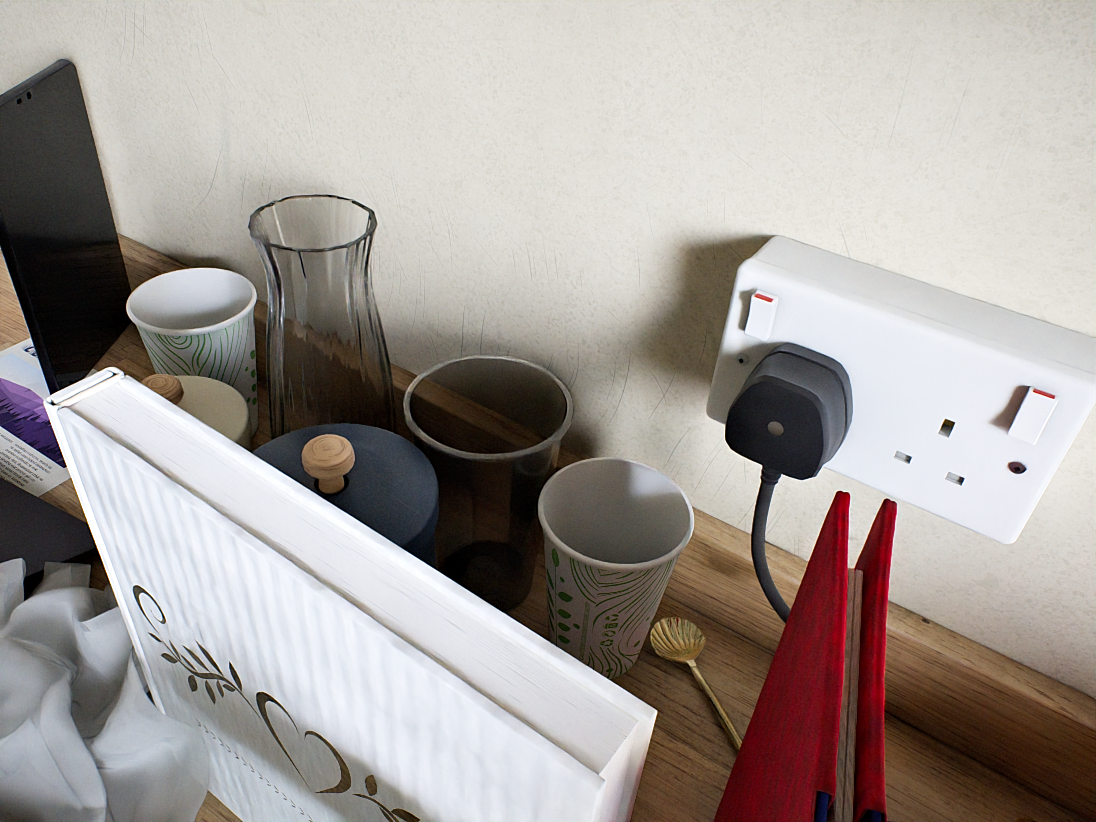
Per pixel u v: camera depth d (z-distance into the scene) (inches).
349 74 20.17
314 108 21.34
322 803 13.41
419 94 19.32
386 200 21.55
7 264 23.04
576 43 16.62
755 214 16.33
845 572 10.77
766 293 15.06
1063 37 12.43
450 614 9.85
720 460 19.78
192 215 26.47
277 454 17.12
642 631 18.97
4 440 24.67
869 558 11.49
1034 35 12.60
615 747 8.72
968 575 17.69
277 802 14.85
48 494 23.20
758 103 15.27
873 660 9.77
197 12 21.93
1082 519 15.79
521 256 20.03
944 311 14.42
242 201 24.77
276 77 21.53
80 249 25.85
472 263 21.00
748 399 15.00
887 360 14.53
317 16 19.83
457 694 8.98
